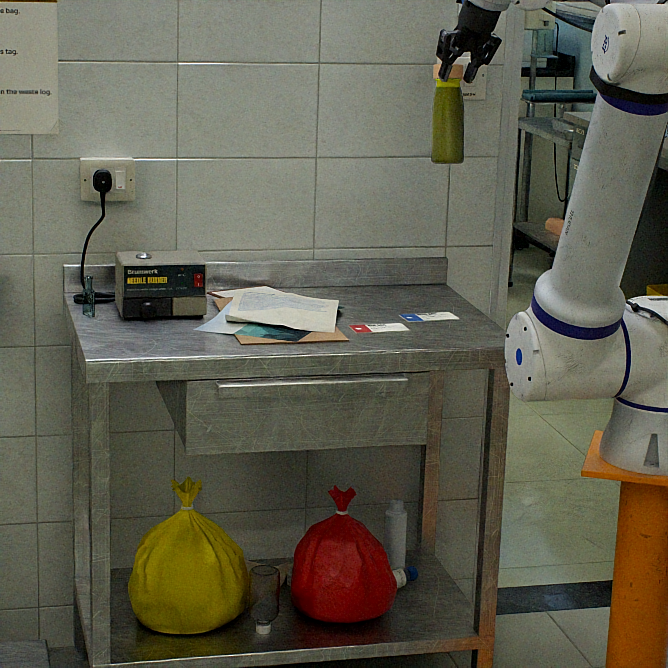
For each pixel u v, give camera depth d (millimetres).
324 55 3446
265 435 3078
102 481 3055
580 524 4483
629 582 2993
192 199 3462
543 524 4474
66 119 3358
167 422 3580
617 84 2501
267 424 3074
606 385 2834
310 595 3325
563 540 4367
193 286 3242
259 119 3450
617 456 2912
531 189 7940
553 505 4617
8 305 3431
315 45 3436
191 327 3197
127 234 3450
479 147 3579
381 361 3087
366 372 3086
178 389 3141
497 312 3689
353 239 3568
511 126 3581
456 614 3423
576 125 6297
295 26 3416
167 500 3627
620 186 2594
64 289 3427
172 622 3266
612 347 2811
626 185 2593
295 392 3033
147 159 3418
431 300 3473
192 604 3244
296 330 3181
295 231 3533
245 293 3412
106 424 3028
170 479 3616
